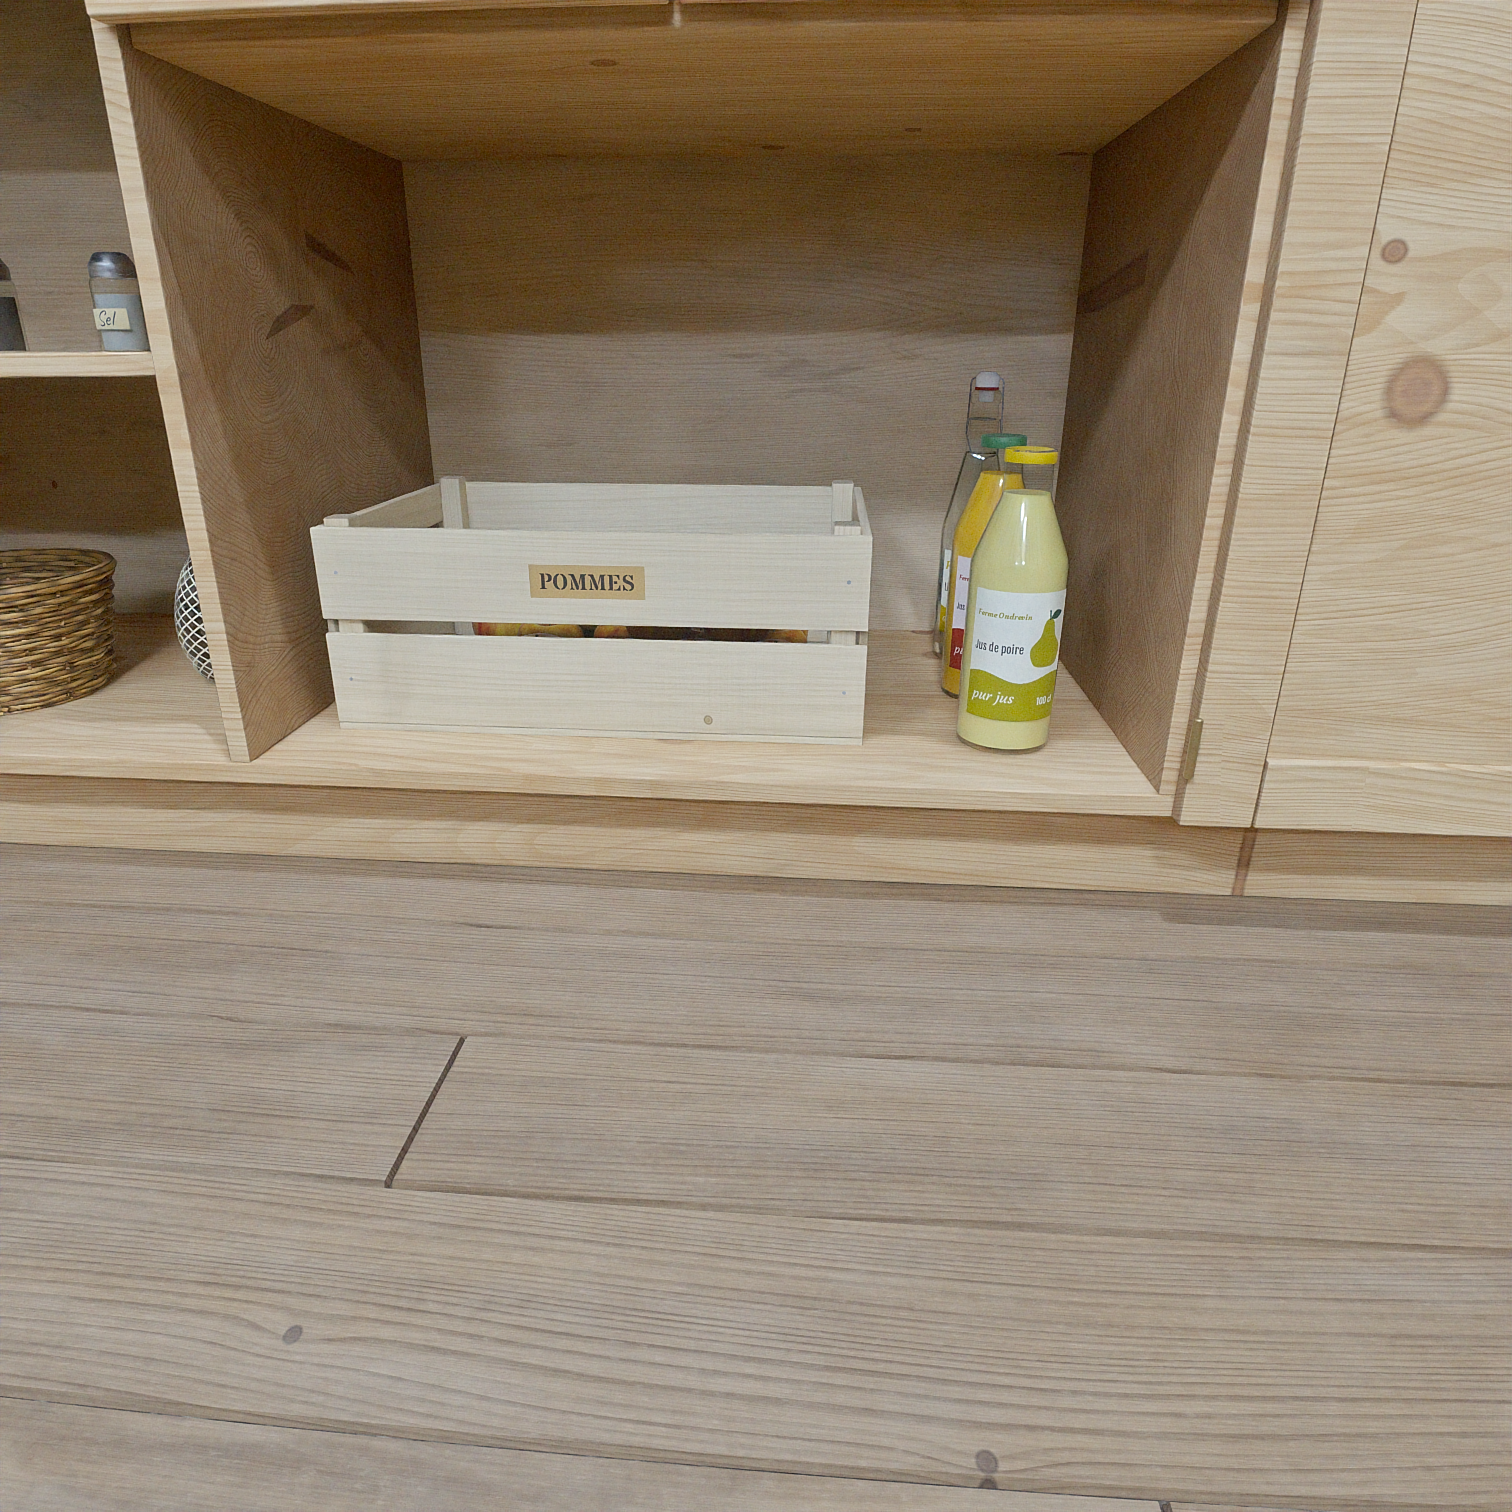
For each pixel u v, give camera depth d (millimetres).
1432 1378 481
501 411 1247
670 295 1182
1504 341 671
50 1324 506
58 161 1178
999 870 922
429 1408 469
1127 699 919
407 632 1103
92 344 1256
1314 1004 763
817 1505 430
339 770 882
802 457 1239
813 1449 452
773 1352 497
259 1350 495
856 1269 542
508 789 876
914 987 785
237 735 877
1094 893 920
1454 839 875
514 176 1148
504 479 1279
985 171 1109
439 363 1232
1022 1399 474
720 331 1193
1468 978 794
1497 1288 528
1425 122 629
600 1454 454
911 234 1138
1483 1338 501
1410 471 707
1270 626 749
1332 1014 752
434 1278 536
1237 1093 671
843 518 1148
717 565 878
